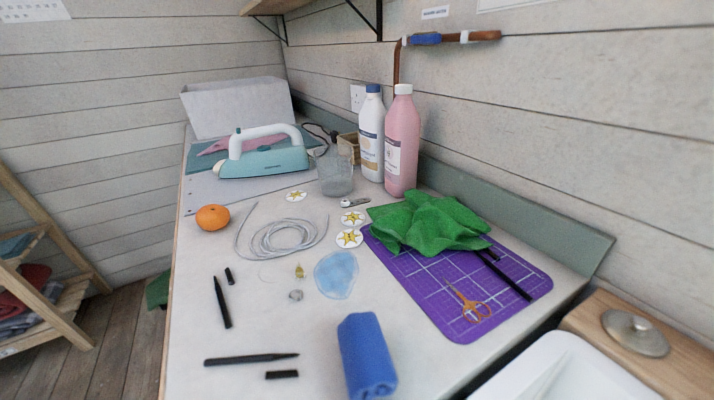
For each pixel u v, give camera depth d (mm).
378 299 406
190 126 1406
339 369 322
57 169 1282
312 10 1020
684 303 339
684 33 275
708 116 278
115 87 1250
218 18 1317
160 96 1345
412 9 584
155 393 1141
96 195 1403
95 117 1263
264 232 568
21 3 1015
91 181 1366
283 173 796
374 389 269
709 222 300
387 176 661
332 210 628
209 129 1182
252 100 1206
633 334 341
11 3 1004
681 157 303
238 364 334
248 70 1481
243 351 348
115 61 1210
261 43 1453
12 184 1206
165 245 1697
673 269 339
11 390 1183
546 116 414
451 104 570
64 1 1063
